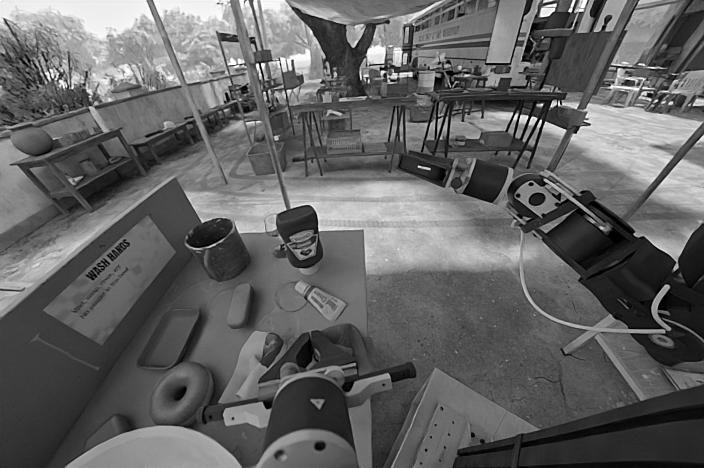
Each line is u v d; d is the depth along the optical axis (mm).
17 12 16120
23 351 252
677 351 197
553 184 248
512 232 1693
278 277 514
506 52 4161
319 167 2650
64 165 2635
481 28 4498
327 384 149
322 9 3982
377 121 4600
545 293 1258
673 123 3755
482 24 4443
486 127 3852
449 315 1217
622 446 141
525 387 911
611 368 912
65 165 2646
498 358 1018
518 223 1770
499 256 1516
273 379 177
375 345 1126
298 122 5002
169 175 3216
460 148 2497
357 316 424
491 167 295
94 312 346
